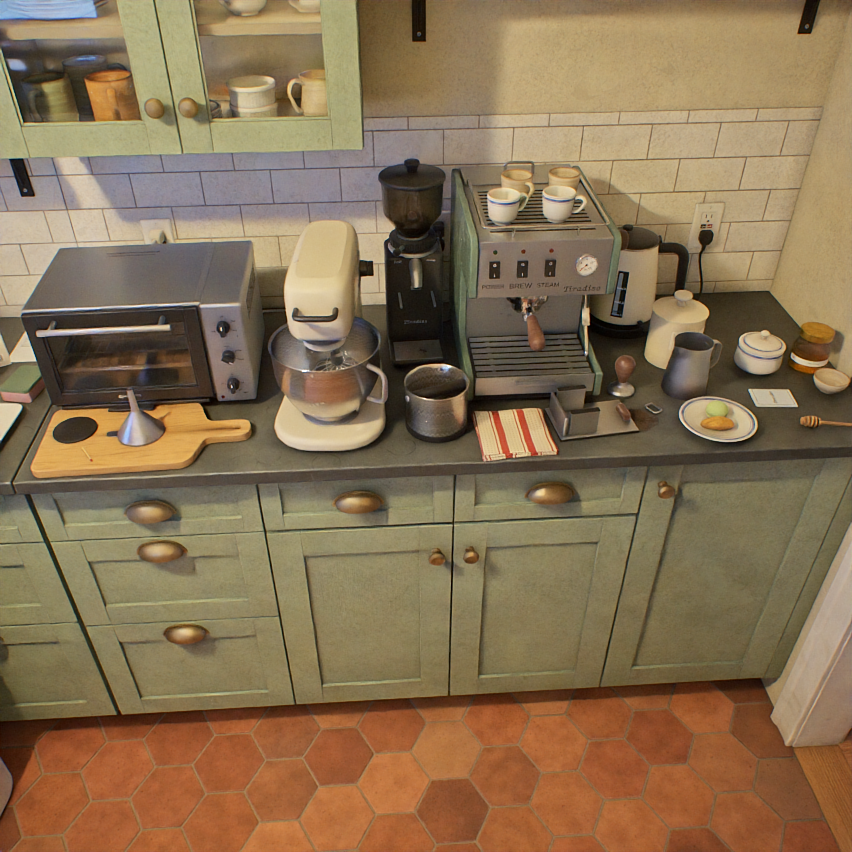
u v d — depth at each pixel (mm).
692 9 1653
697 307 1732
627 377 1675
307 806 1943
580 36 1672
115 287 1577
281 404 1628
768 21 1677
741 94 1766
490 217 1510
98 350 1760
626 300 1838
